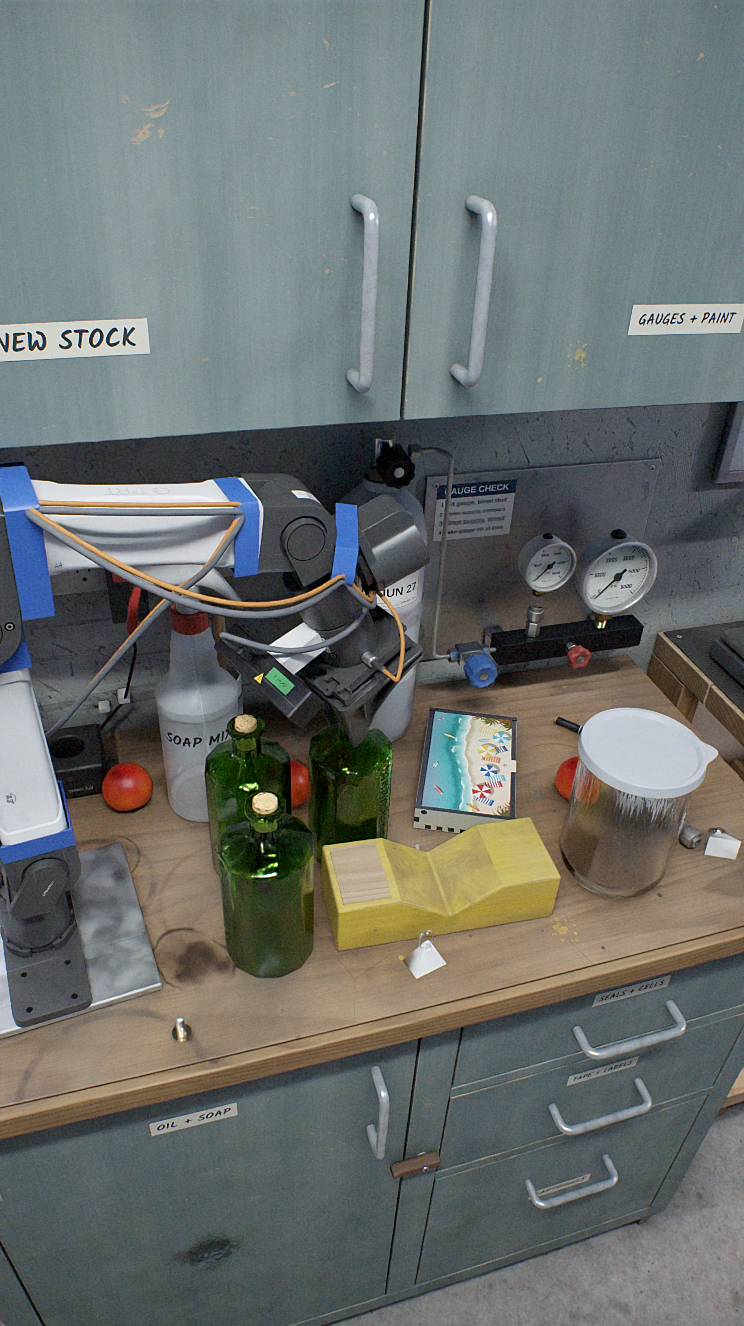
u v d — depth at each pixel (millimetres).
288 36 535
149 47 517
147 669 1113
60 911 837
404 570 772
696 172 658
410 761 1125
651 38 595
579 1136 1163
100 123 532
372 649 823
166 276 594
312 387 668
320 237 609
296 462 1015
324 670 832
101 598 1039
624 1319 1390
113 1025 806
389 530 755
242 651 776
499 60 577
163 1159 891
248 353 639
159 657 1108
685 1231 1504
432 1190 1131
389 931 883
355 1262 1189
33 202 546
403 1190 1097
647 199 660
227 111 549
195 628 897
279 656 783
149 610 990
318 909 927
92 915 894
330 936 900
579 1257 1466
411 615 1048
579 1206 1317
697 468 1188
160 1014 818
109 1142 845
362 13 539
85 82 518
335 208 601
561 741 1170
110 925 885
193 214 577
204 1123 874
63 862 792
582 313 697
